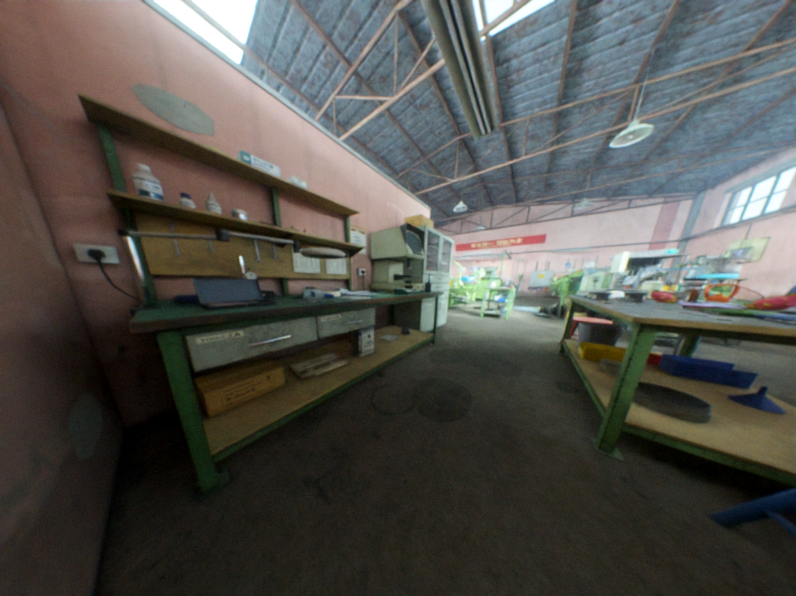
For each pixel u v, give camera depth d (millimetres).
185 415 523
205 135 898
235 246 1007
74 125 644
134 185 702
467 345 2007
